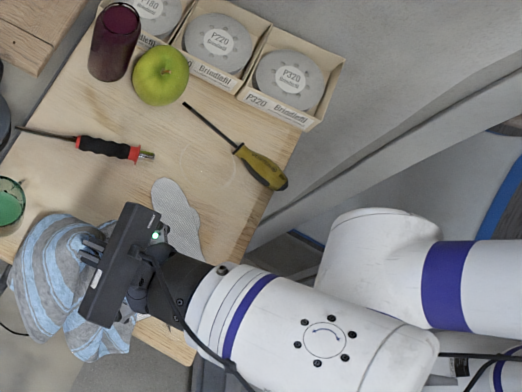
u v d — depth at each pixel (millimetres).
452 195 1736
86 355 755
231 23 843
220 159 799
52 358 1530
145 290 506
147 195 777
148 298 478
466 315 415
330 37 806
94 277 462
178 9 845
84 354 754
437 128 838
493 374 708
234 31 839
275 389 386
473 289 406
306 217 1254
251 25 847
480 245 419
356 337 343
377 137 932
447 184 1746
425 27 729
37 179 775
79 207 767
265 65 825
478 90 777
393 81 818
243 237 767
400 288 446
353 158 1012
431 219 1709
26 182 773
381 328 343
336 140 994
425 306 434
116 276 446
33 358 1527
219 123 816
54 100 812
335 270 490
